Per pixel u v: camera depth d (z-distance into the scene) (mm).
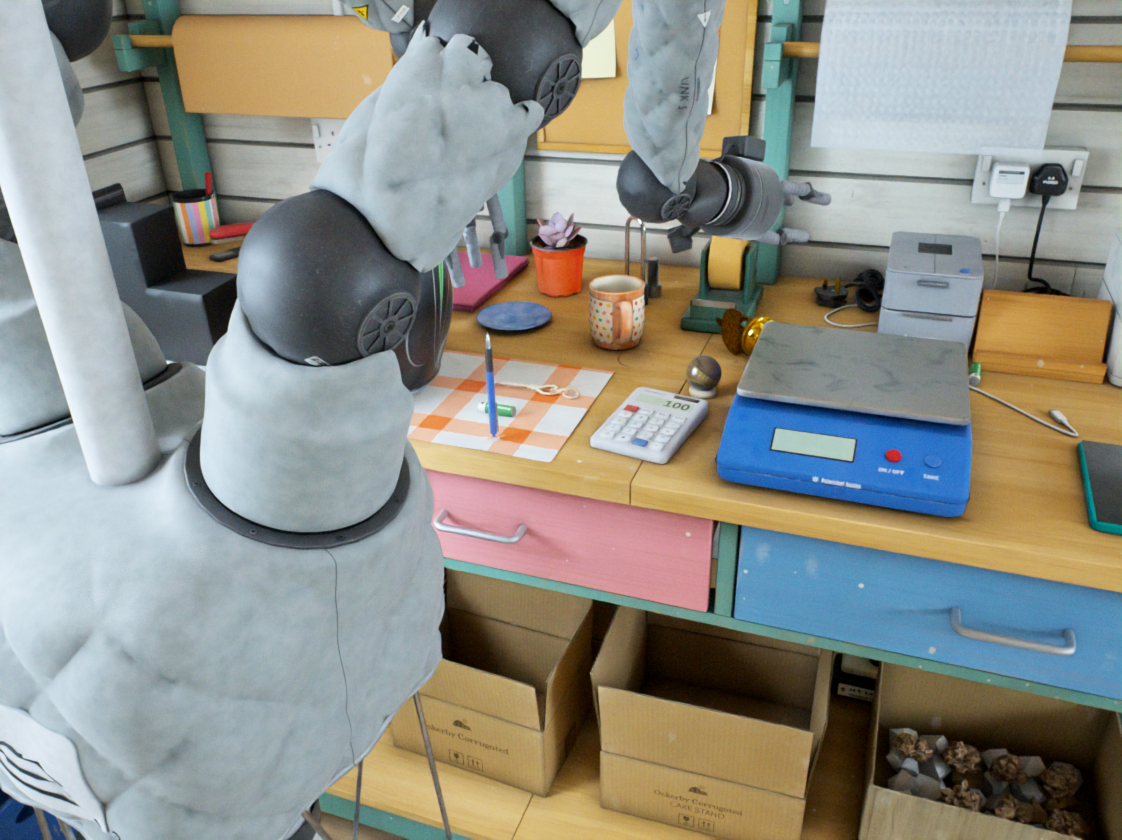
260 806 674
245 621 622
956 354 1122
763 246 1565
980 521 958
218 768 624
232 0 1776
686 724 1362
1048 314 1262
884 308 1312
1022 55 1234
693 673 1752
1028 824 1395
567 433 1146
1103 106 1362
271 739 655
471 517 1184
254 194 1962
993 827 1306
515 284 1631
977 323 1298
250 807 665
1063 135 1393
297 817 722
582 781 1580
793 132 1526
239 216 2003
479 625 1747
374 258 561
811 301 1519
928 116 1445
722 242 1424
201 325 1316
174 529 634
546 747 1509
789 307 1498
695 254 1680
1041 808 1456
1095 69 1341
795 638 1096
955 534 940
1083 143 1388
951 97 1422
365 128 571
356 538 661
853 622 1052
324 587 657
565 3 566
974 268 1273
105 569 611
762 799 1404
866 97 1464
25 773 682
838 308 1480
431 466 1135
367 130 569
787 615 1080
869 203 1534
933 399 1020
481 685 1473
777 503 998
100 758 624
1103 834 1431
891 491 958
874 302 1507
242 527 640
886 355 1125
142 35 1724
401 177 557
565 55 572
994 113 1411
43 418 740
